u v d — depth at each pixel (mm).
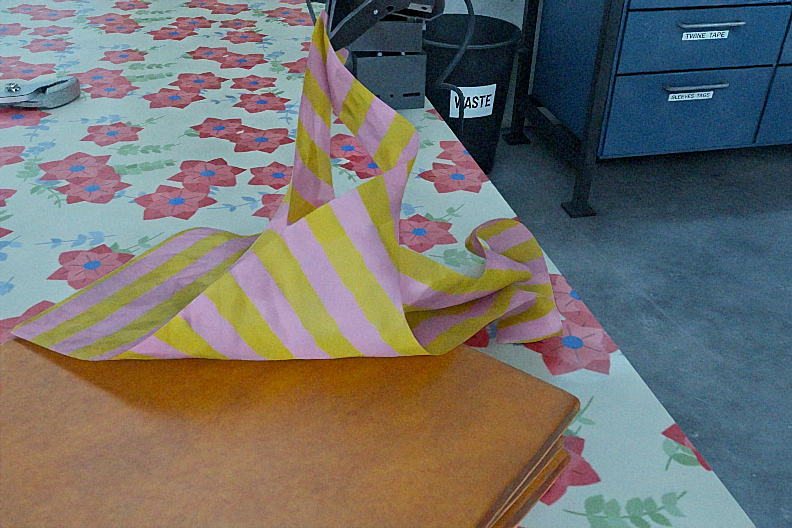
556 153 3019
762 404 1839
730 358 1980
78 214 711
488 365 469
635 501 445
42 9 1283
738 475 1651
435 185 777
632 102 2436
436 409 436
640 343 2024
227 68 1060
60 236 678
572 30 2605
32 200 732
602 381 532
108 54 1098
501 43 2522
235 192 755
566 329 580
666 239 2479
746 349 2013
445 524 370
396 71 919
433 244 680
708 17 2339
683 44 2368
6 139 847
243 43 1156
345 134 880
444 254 667
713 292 2231
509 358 550
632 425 497
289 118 916
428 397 444
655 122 2493
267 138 865
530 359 550
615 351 560
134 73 1034
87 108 927
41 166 793
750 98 2524
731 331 2076
